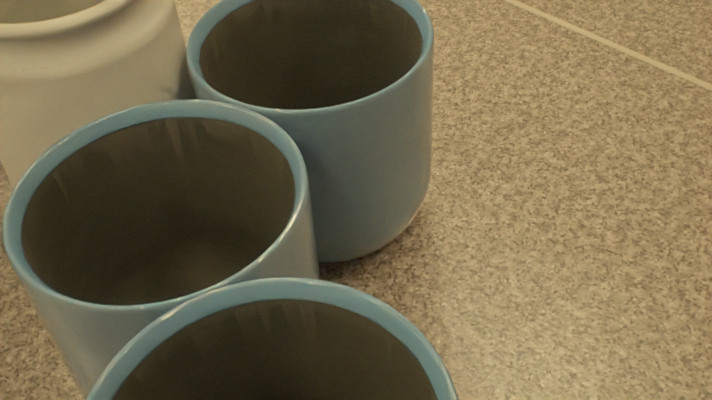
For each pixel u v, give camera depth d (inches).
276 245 16.54
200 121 20.18
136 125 20.07
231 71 24.20
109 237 21.40
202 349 16.28
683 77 29.90
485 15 33.43
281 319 16.38
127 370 14.94
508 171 26.97
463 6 33.98
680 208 25.39
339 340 16.51
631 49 31.23
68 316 16.14
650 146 27.42
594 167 26.87
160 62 20.99
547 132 28.21
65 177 19.47
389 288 23.84
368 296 15.47
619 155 27.20
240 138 20.13
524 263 24.21
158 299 23.04
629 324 22.50
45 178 18.87
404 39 23.55
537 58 31.19
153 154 20.76
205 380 16.85
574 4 33.60
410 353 15.00
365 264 24.53
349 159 20.65
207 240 23.00
